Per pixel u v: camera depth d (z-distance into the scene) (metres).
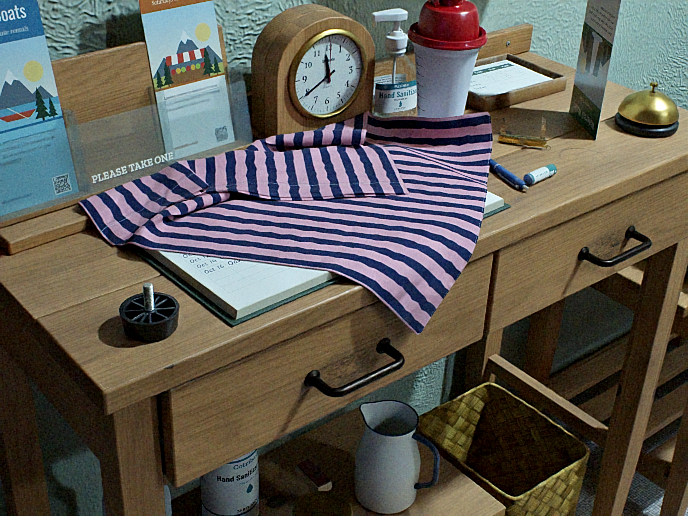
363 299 0.996
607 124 1.373
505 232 1.106
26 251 1.019
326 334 0.988
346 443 1.618
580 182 1.210
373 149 1.228
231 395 0.936
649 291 1.508
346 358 1.025
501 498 1.596
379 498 1.465
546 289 1.223
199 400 0.911
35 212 1.045
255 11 1.270
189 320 0.923
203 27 1.171
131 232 1.044
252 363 0.936
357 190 1.127
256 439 0.988
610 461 1.684
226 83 1.211
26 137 1.045
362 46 1.244
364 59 1.253
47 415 1.333
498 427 1.870
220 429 0.947
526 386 1.812
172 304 0.912
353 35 1.228
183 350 0.883
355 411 1.689
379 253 1.018
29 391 1.219
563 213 1.167
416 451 1.462
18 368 1.194
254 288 0.951
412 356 1.100
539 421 1.776
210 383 0.911
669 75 1.978
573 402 2.212
